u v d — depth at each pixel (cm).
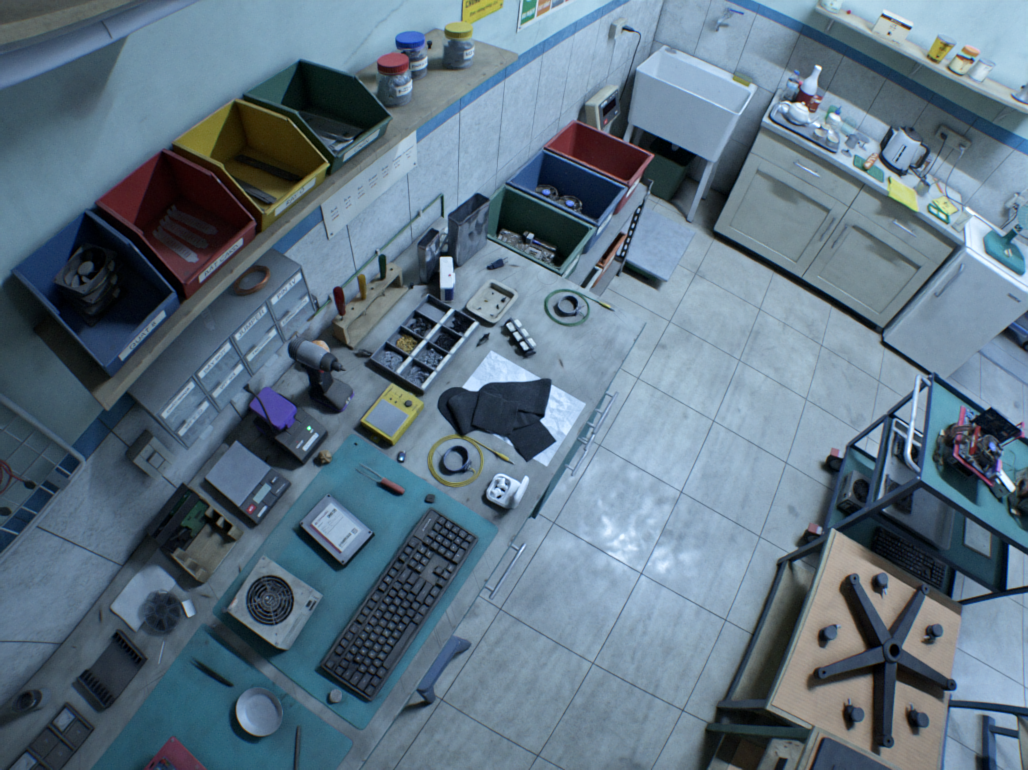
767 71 256.3
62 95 55.7
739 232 294.8
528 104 190.4
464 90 105.4
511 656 189.2
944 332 250.3
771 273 301.2
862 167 229.2
